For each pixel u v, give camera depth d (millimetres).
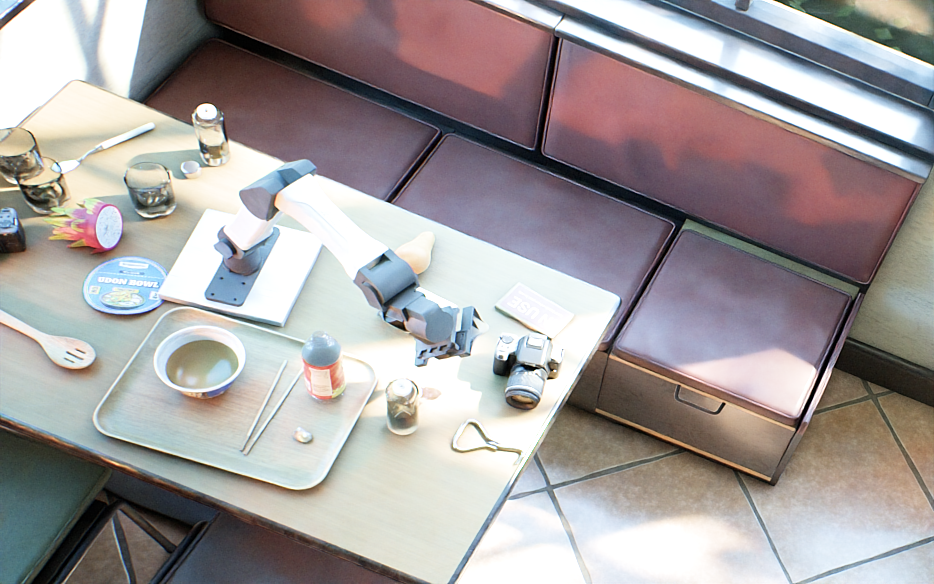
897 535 3322
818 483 3352
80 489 2432
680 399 2962
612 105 2900
